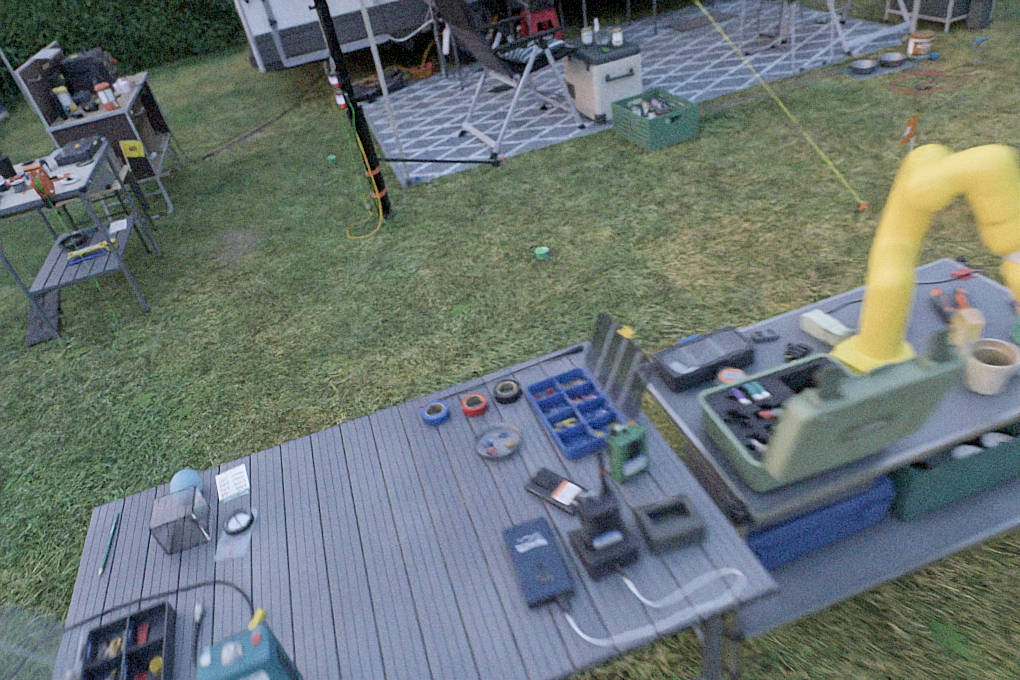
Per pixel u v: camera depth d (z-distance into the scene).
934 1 4.921
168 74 8.760
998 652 1.561
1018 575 1.694
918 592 1.704
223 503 1.347
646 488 1.194
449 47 6.429
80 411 2.980
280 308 3.410
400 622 1.069
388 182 4.478
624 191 3.757
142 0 8.703
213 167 5.405
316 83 7.021
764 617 1.514
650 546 1.081
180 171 5.460
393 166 4.682
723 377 1.504
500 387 1.462
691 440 1.429
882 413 1.103
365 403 2.687
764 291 2.802
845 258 2.891
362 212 4.181
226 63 8.730
